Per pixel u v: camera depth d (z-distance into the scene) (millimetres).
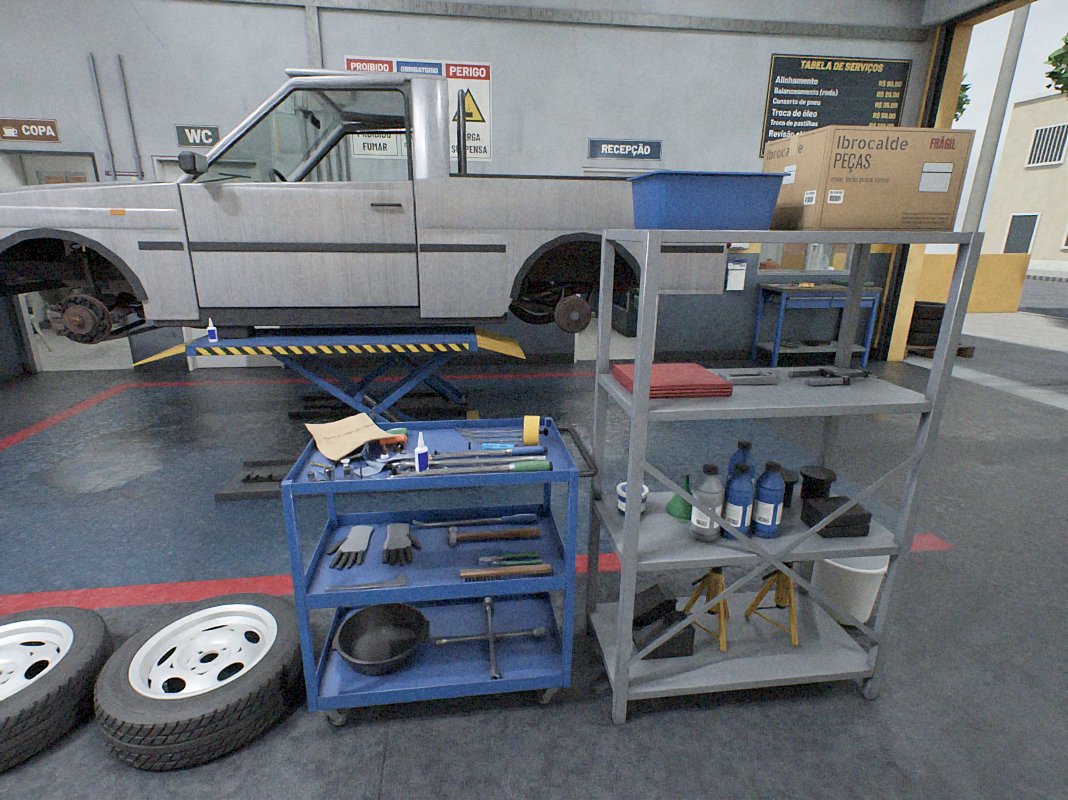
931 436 1590
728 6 5568
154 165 5331
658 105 5744
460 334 3228
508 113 5583
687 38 5602
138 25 4999
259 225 2859
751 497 1673
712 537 1692
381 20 5222
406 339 3069
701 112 5818
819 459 2058
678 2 5500
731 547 1671
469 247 3020
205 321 2977
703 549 1659
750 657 1864
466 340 3059
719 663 1837
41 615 1945
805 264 6475
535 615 2074
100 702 1607
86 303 2955
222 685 1660
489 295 3110
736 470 1674
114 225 2777
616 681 1708
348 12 5171
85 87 5079
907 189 1442
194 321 2970
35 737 1617
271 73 5229
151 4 4969
